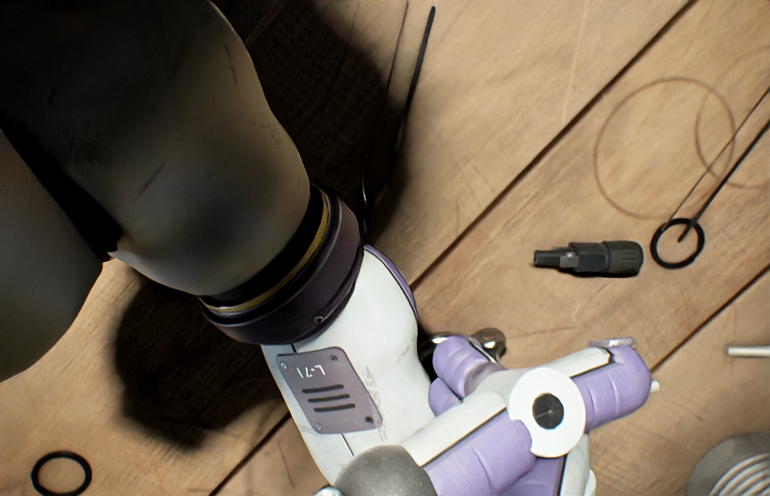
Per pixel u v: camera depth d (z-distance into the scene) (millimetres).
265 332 246
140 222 195
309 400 283
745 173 418
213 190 208
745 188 422
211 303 256
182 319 403
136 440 426
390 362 269
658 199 417
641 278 434
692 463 488
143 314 399
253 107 218
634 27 380
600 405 159
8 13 180
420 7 362
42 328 173
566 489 160
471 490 144
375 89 373
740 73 397
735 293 447
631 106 395
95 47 180
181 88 192
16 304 157
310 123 375
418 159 389
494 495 150
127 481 435
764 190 424
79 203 184
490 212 407
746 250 436
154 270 223
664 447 481
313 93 369
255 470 445
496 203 407
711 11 383
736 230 431
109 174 182
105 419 419
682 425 476
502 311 429
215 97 202
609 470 482
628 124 399
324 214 249
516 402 151
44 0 181
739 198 424
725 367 464
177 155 195
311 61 364
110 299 394
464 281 419
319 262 241
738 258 438
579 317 438
